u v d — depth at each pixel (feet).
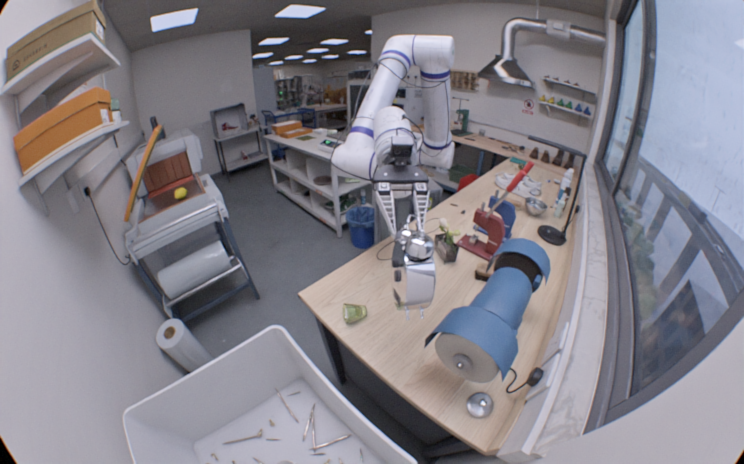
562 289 2.138
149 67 6.618
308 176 7.550
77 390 0.524
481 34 7.081
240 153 12.803
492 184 4.746
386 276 2.603
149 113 7.766
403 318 2.145
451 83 8.835
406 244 1.126
